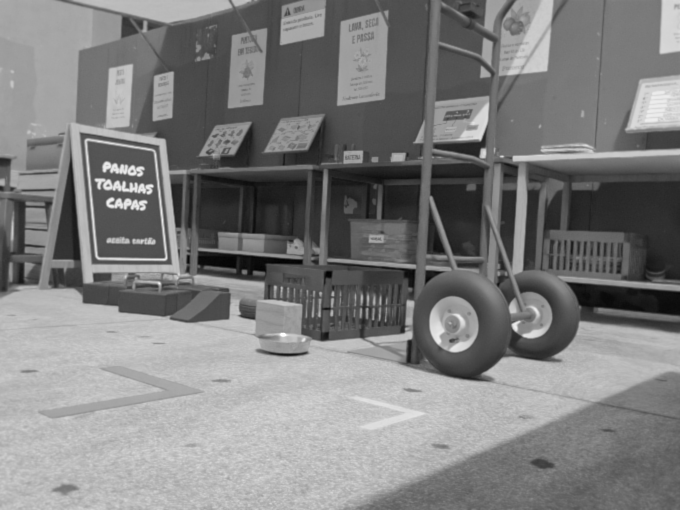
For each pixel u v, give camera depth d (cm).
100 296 267.1
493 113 197.4
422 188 172.4
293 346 174.1
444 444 105.2
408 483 87.4
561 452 104.6
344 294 209.2
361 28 461.4
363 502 80.2
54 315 229.6
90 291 268.0
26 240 361.4
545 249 322.5
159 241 321.5
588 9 359.6
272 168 421.8
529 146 380.2
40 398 119.7
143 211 318.1
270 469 89.8
